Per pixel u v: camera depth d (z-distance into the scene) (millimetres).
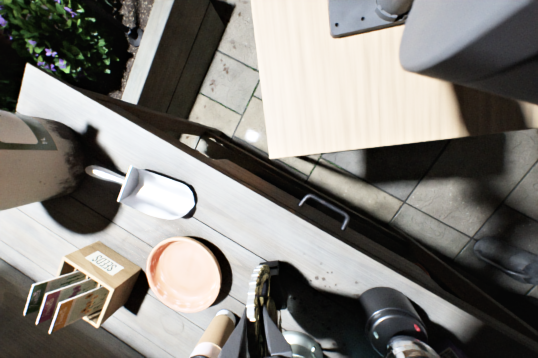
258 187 366
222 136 1211
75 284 318
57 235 412
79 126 365
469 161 1009
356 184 1118
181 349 397
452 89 275
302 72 305
